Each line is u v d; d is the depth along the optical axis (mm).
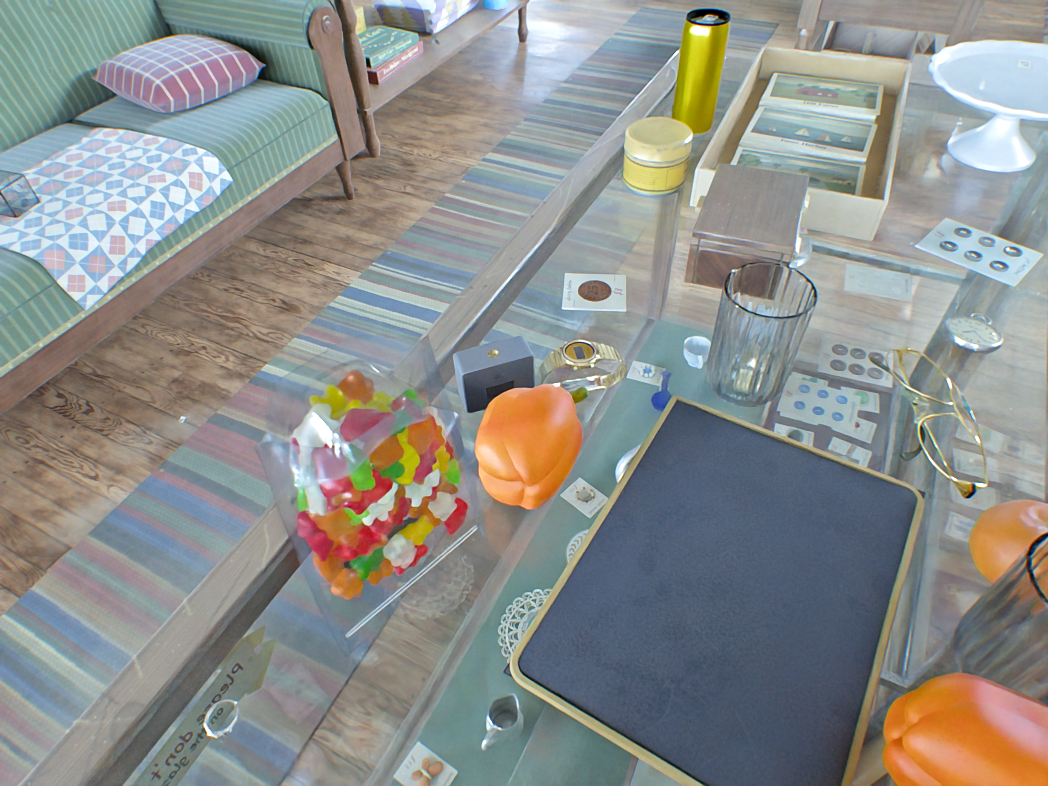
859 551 443
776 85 903
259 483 1655
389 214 2462
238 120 2025
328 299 2141
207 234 1958
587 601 427
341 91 2240
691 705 382
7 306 1532
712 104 829
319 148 2240
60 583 1492
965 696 328
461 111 3010
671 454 503
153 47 2068
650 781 835
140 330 2076
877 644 406
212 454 1724
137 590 1473
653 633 411
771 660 397
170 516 1600
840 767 361
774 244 597
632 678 394
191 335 2050
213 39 2138
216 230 1982
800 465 491
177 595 1461
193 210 1881
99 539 1565
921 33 2885
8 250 1598
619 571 440
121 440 1775
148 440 1771
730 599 423
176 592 1466
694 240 624
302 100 2138
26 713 1305
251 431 1771
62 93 2072
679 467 495
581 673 397
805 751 364
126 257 1746
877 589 426
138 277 1798
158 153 1887
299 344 1995
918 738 324
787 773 357
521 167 2644
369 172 2676
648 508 471
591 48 3438
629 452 1176
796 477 484
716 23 758
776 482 482
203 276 2251
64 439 1785
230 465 1697
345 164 2427
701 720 377
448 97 3114
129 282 1780
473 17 3242
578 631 414
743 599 423
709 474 489
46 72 2031
